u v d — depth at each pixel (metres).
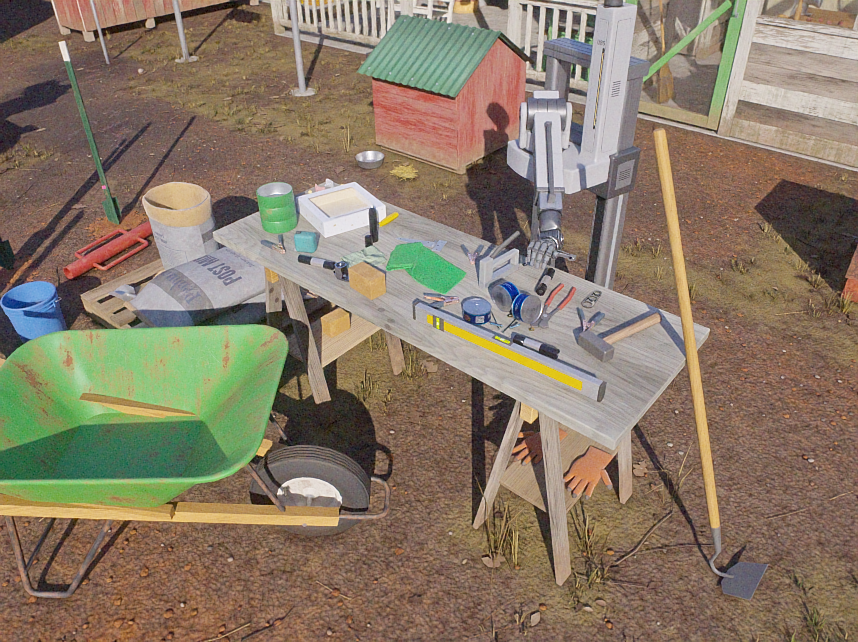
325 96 6.033
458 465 2.549
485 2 9.243
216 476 1.686
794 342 3.127
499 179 4.627
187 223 3.137
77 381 2.243
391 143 4.933
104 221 4.194
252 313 3.002
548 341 1.920
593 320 1.965
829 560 2.183
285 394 2.883
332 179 4.660
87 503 1.913
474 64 4.324
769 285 3.523
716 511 2.029
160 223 3.177
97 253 3.730
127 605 2.087
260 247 2.375
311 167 4.832
